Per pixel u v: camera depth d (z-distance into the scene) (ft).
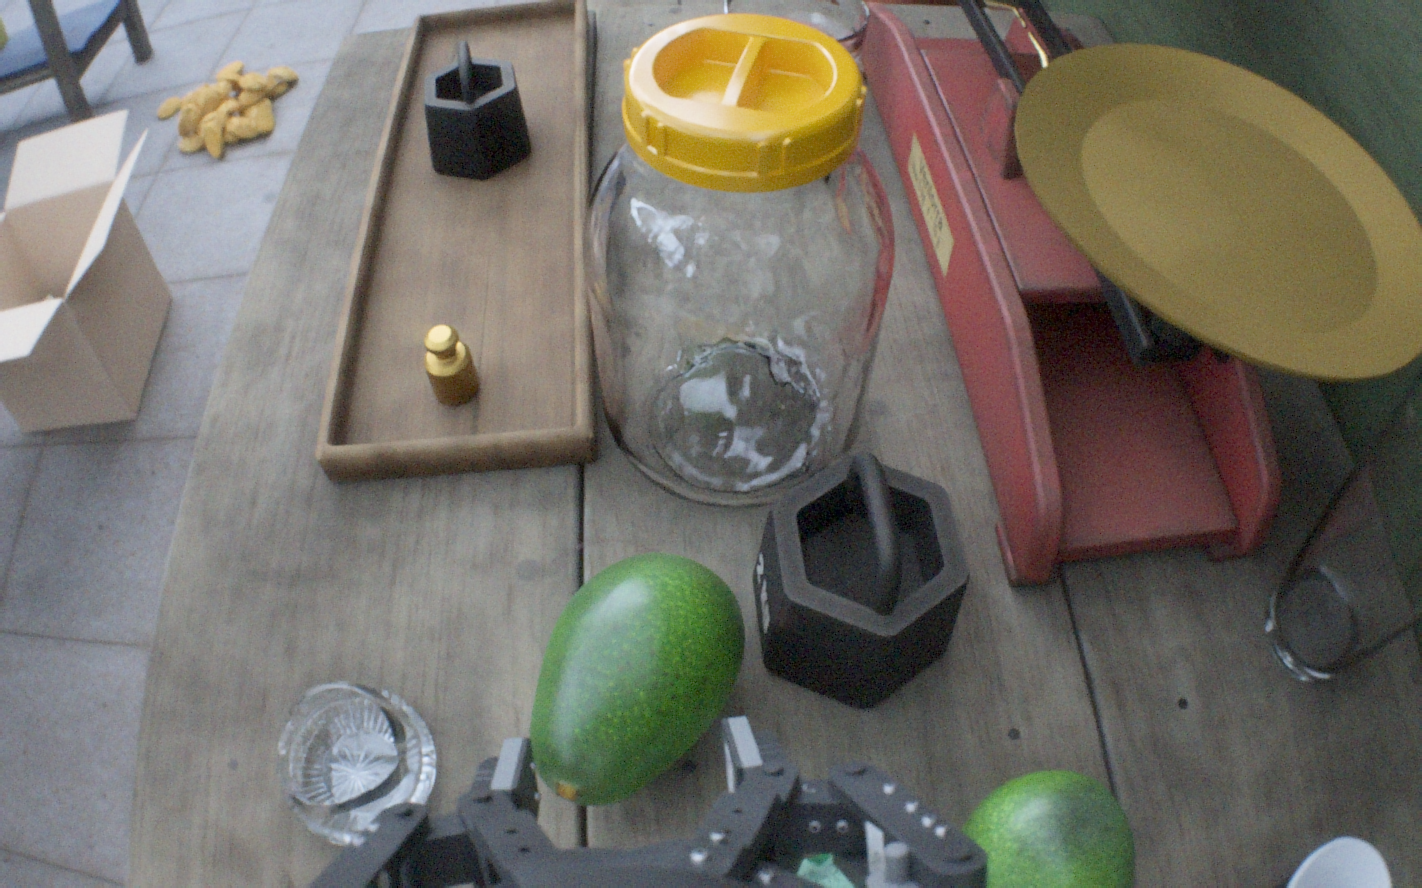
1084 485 1.309
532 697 1.192
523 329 1.544
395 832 0.614
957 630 1.254
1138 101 1.089
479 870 0.654
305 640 1.228
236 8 8.052
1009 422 1.279
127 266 4.919
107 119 4.842
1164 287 0.869
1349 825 1.025
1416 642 1.197
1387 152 1.245
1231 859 1.026
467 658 1.222
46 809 3.462
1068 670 1.213
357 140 1.917
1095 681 1.204
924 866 0.534
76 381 4.626
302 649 1.219
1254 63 1.626
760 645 1.243
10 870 3.200
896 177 1.835
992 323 1.327
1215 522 1.267
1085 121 1.047
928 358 1.549
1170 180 0.993
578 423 1.378
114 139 4.807
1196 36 1.838
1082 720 1.168
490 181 1.779
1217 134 1.058
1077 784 0.893
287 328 1.583
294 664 1.204
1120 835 0.855
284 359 1.539
